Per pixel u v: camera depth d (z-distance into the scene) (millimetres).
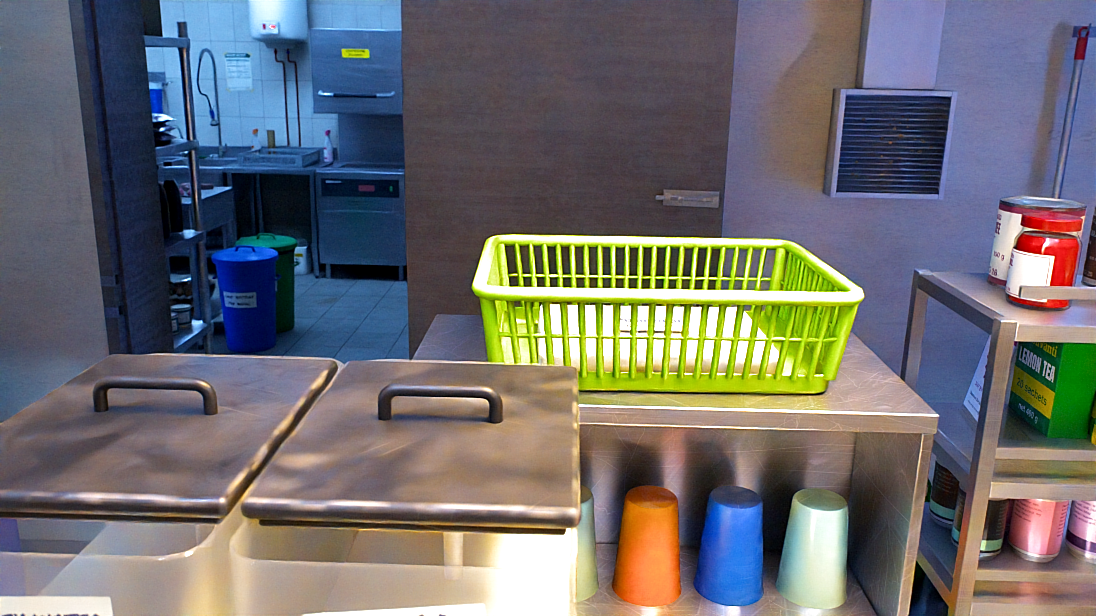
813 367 865
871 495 984
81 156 2652
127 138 2814
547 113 2472
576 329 969
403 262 6961
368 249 6938
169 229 3407
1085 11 2467
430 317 2686
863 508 1009
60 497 522
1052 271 1098
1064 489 1108
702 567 981
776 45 2514
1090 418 1255
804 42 2510
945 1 2406
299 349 5325
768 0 2483
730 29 2337
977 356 2735
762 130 2576
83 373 719
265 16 6769
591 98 2442
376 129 7311
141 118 2902
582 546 958
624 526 965
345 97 6652
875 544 967
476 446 597
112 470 552
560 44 2419
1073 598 1166
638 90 2415
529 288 833
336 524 529
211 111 7163
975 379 1310
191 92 3426
